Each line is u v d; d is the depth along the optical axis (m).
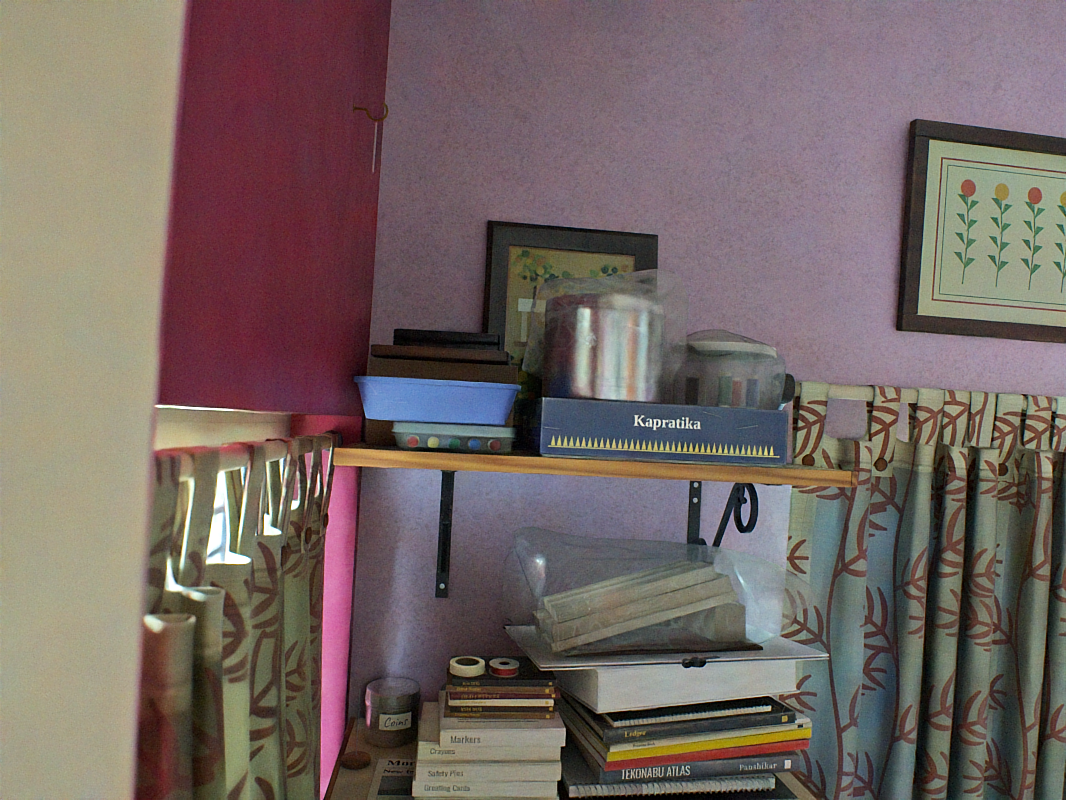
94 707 0.207
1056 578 1.223
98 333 0.199
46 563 0.178
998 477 1.268
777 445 0.963
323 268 0.768
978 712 1.184
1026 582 1.216
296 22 0.582
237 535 0.657
